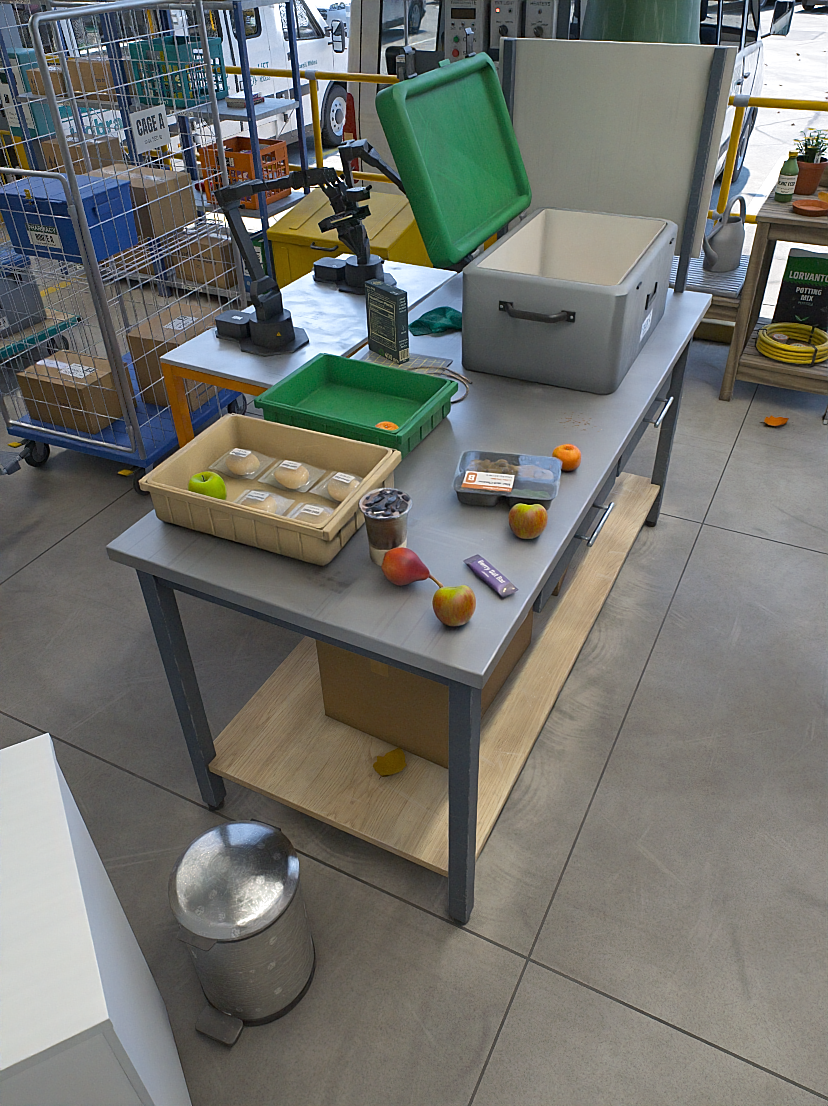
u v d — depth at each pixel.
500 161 2.374
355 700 2.054
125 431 3.346
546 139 2.569
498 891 1.966
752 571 2.876
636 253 2.407
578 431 1.946
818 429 3.628
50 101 2.433
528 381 2.154
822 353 3.634
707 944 1.856
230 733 2.122
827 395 3.637
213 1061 1.689
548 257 2.526
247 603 1.522
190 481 1.667
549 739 2.319
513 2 3.745
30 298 4.153
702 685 2.466
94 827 2.127
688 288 3.674
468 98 2.240
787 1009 1.745
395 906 1.942
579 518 1.688
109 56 4.281
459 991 1.788
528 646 2.347
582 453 1.869
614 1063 1.671
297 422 1.895
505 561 1.569
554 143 2.565
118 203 2.951
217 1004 1.724
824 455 3.459
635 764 2.246
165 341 3.135
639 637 2.631
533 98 2.521
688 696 2.433
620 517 2.827
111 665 2.583
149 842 2.089
